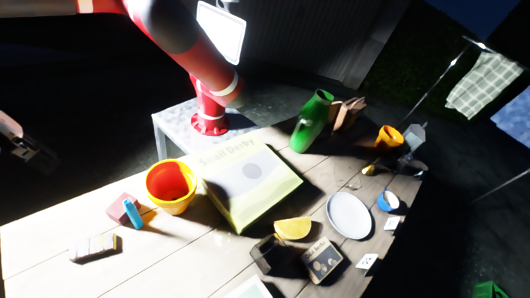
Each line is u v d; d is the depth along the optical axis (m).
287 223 0.650
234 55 0.739
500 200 2.702
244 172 0.702
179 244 0.541
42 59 1.953
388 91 3.972
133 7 0.343
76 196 1.173
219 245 0.572
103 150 1.453
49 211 0.483
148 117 1.823
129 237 0.511
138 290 0.438
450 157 3.138
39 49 2.058
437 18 2.902
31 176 1.156
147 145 1.611
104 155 1.428
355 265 0.639
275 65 3.441
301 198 0.771
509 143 5.207
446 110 4.488
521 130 1.525
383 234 0.757
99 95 1.833
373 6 2.815
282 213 0.705
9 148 0.234
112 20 3.110
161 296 0.445
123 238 0.504
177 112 1.069
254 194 0.654
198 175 0.648
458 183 2.640
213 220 0.619
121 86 2.012
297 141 0.889
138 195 0.597
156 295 0.443
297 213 0.722
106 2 0.367
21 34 2.166
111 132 1.586
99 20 2.990
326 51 3.343
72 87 1.798
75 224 0.485
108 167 1.376
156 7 0.334
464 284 1.524
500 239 2.073
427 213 2.011
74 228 0.478
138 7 0.336
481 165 3.361
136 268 0.468
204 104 0.929
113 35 2.744
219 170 0.678
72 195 1.168
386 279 1.389
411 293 1.358
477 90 1.673
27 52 1.963
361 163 1.024
